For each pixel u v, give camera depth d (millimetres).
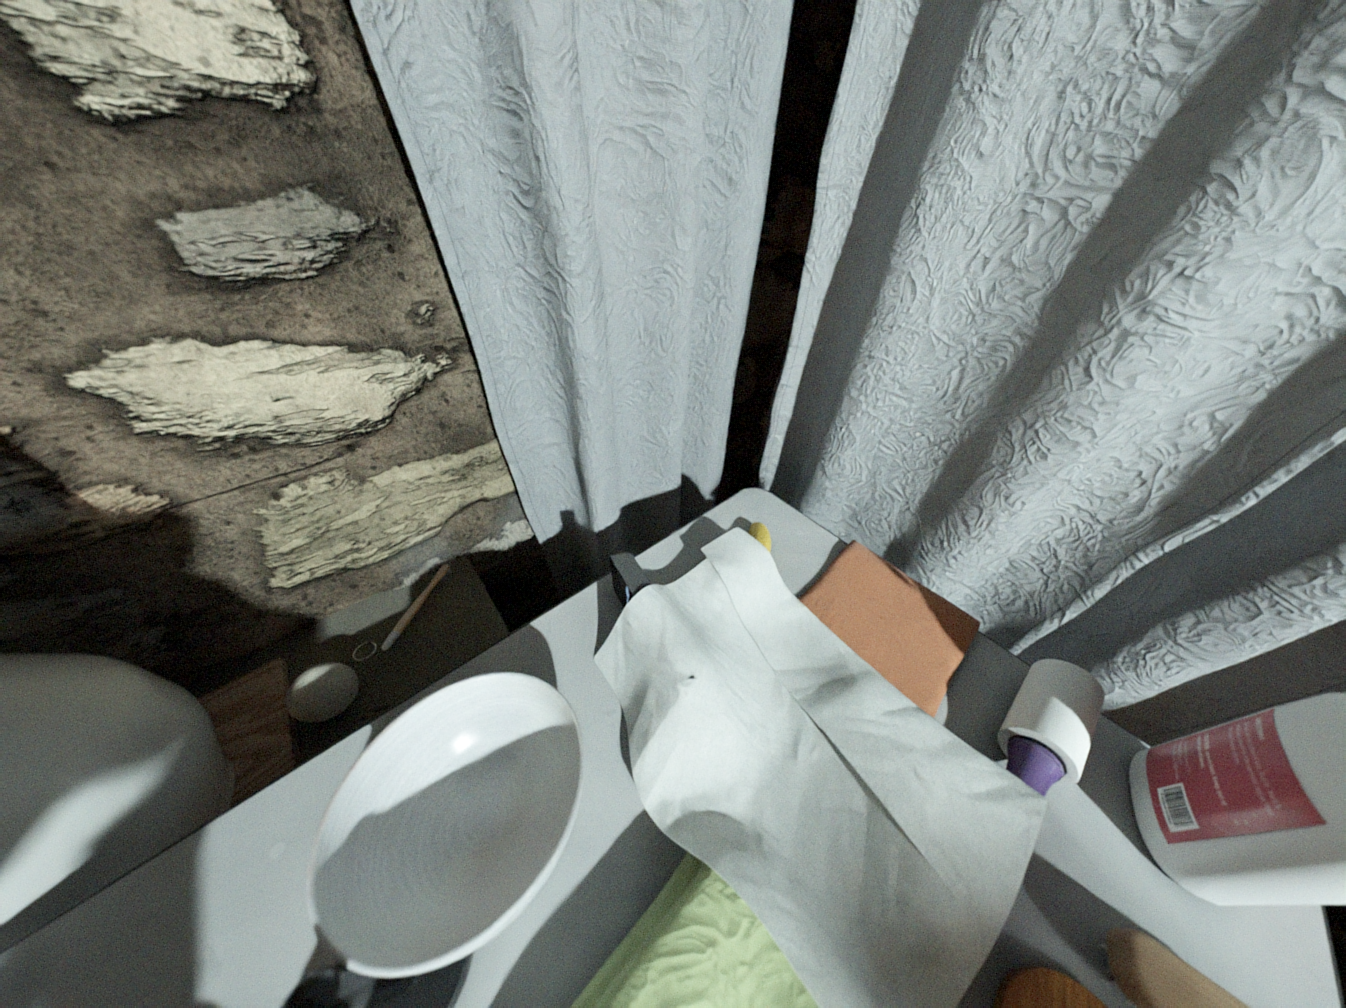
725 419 808
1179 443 398
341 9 312
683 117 393
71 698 283
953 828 251
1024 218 408
